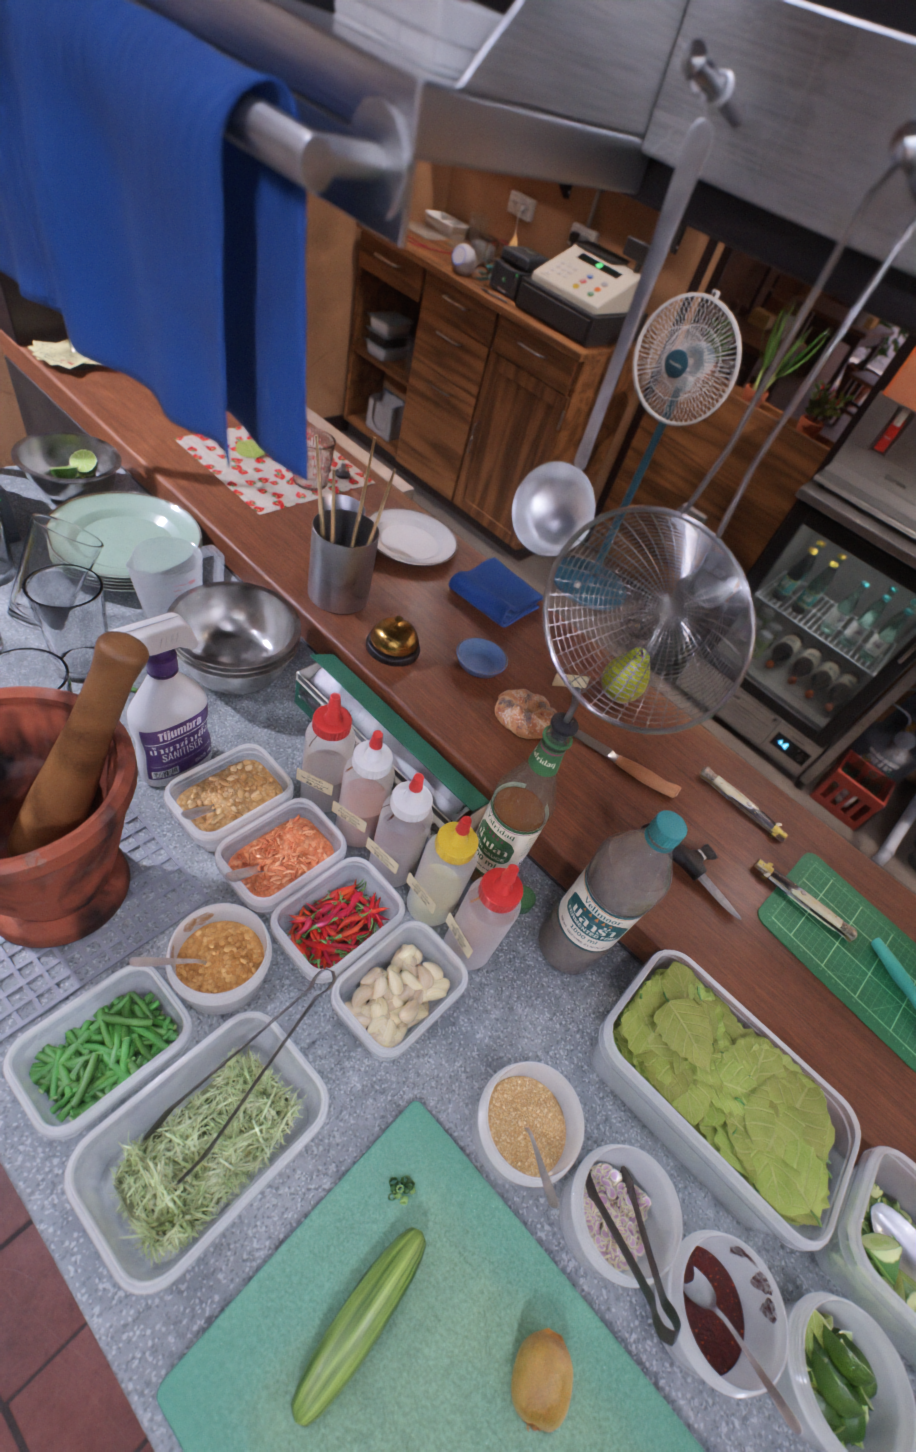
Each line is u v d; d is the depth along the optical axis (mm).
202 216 251
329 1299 532
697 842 901
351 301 2935
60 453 1130
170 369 310
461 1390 519
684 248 2413
